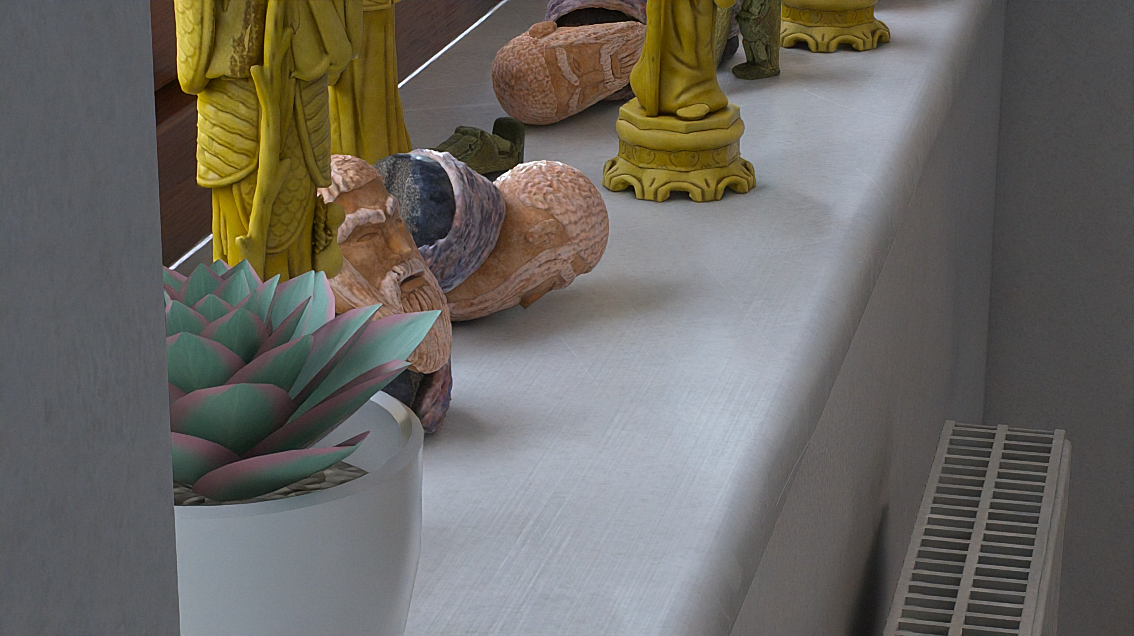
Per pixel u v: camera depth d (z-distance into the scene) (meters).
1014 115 2.184
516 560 0.686
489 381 0.813
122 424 0.381
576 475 0.741
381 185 0.755
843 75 1.190
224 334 0.558
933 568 1.286
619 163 1.015
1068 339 2.233
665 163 1.001
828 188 1.016
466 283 0.855
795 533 1.119
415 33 1.185
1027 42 2.162
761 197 1.005
